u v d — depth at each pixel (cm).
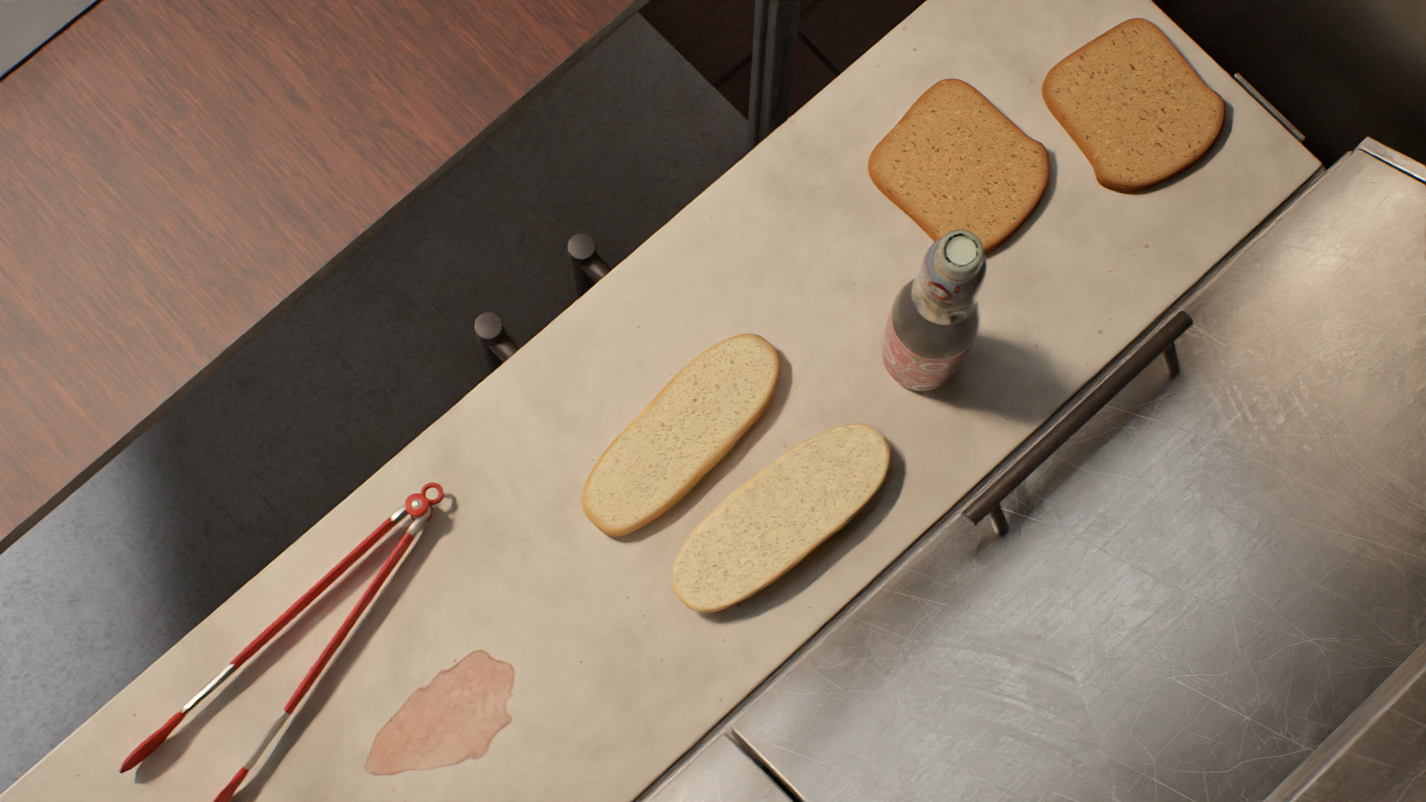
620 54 220.7
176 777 133.4
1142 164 143.6
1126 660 126.0
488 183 216.8
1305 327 131.7
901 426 139.8
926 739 124.8
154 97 147.0
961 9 147.6
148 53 147.8
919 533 137.9
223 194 145.2
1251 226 143.6
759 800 124.3
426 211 216.0
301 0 149.0
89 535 206.9
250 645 133.2
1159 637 126.3
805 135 145.0
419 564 137.1
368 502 138.1
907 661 126.6
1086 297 142.2
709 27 246.3
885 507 138.3
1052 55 146.7
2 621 204.7
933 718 125.1
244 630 135.8
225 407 210.4
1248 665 125.8
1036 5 147.7
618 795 133.4
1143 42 145.7
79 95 147.0
